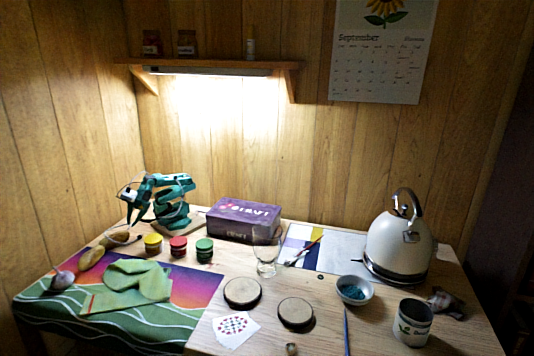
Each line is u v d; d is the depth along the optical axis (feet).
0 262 2.621
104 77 3.489
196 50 3.305
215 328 2.386
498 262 2.843
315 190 3.823
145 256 3.211
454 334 2.378
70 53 3.035
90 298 2.633
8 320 2.747
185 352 2.258
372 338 2.332
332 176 3.698
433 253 2.892
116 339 2.389
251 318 2.488
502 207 2.885
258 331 2.374
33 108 2.741
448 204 3.448
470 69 2.939
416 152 3.341
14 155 2.630
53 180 3.017
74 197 3.281
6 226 2.634
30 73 2.680
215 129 3.895
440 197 3.444
